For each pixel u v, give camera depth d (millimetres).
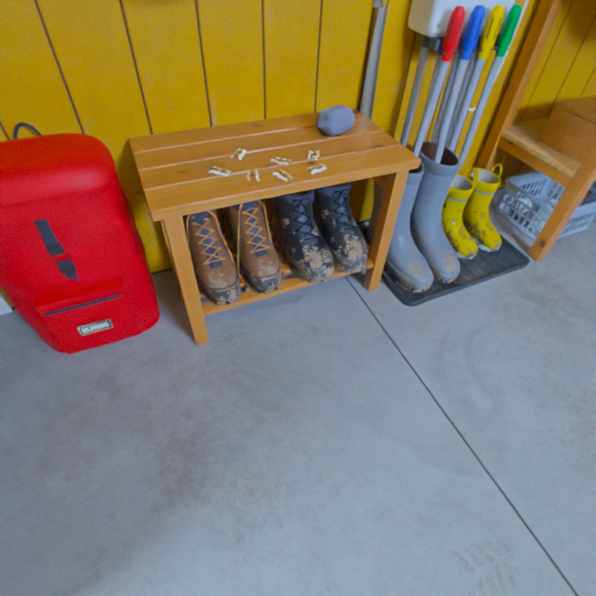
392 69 1093
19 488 780
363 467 849
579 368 1060
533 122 1423
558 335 1139
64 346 942
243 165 846
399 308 1183
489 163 1450
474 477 844
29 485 785
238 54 900
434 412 949
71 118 846
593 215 1486
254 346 1058
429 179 1155
